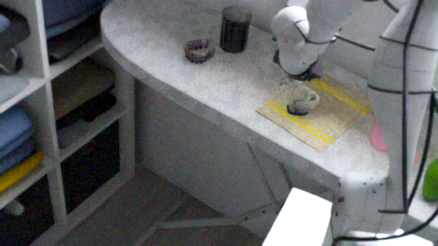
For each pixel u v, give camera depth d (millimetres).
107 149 2346
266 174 2166
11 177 1910
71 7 1801
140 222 2379
